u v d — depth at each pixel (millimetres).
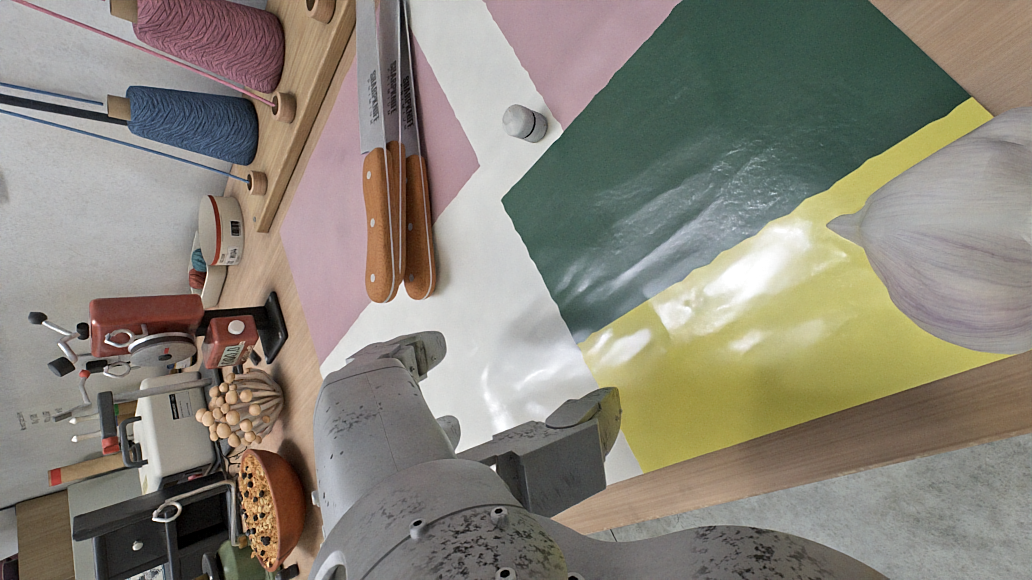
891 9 158
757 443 198
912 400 161
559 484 142
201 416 573
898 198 125
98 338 496
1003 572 722
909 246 123
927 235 120
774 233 187
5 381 997
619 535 1234
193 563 801
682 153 212
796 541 63
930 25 151
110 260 814
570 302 265
